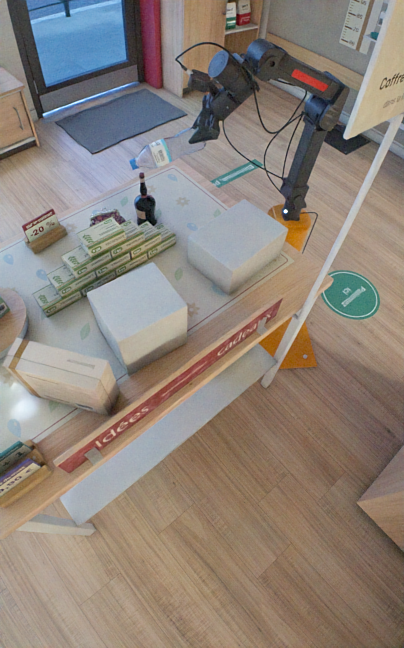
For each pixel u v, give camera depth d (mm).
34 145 2557
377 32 2297
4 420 746
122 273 961
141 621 1160
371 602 1210
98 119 2766
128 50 2846
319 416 1590
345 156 2664
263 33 2998
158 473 1434
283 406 1607
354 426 1572
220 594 1219
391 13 311
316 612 1193
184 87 2922
